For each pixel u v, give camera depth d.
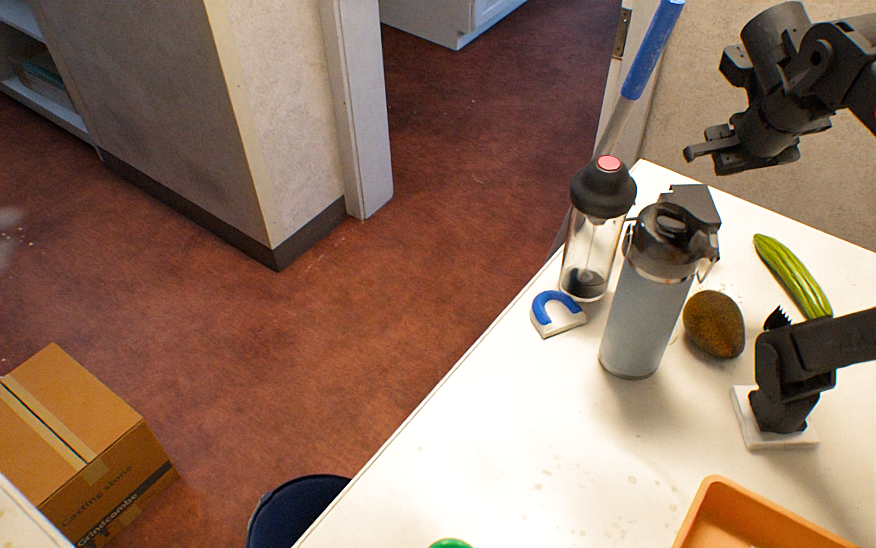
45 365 1.691
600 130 1.658
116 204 2.510
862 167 1.283
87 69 2.214
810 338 0.733
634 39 1.383
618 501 0.811
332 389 1.980
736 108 1.361
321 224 2.349
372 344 2.083
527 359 0.945
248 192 2.051
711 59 1.331
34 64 2.669
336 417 1.920
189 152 2.134
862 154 1.268
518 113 2.847
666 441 0.861
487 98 2.920
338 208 2.386
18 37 2.803
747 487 0.820
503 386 0.917
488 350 0.956
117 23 1.908
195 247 2.361
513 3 3.386
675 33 1.342
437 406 0.898
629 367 0.889
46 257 2.339
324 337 2.103
